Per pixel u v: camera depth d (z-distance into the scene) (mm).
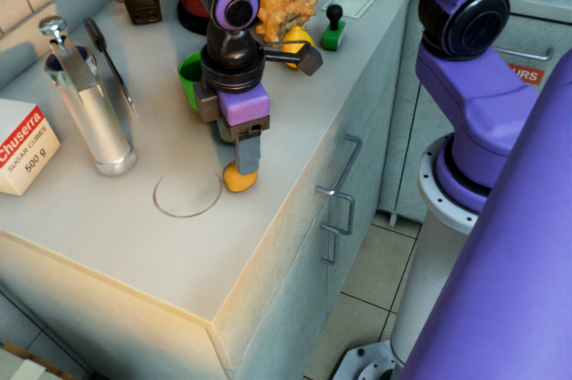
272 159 726
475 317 85
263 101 517
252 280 669
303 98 810
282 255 766
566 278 86
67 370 1334
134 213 676
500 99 503
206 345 665
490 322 83
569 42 986
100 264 626
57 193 708
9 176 679
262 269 694
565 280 86
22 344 1144
